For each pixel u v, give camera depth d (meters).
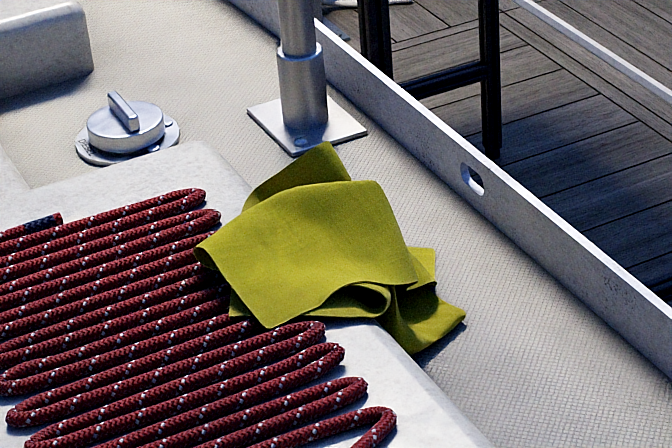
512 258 1.012
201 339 0.847
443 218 1.057
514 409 0.886
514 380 0.908
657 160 3.239
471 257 1.016
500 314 0.962
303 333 0.845
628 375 0.904
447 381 0.912
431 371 0.920
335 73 1.216
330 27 3.842
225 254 0.884
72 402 0.810
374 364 0.831
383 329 0.866
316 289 0.877
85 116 1.212
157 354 0.838
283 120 1.172
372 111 1.173
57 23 1.241
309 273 0.893
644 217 3.065
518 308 0.966
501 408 0.888
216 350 0.838
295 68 1.137
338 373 0.827
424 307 0.971
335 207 0.922
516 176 3.225
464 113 3.459
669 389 0.891
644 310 0.903
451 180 1.085
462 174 1.069
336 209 0.922
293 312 0.859
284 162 1.133
